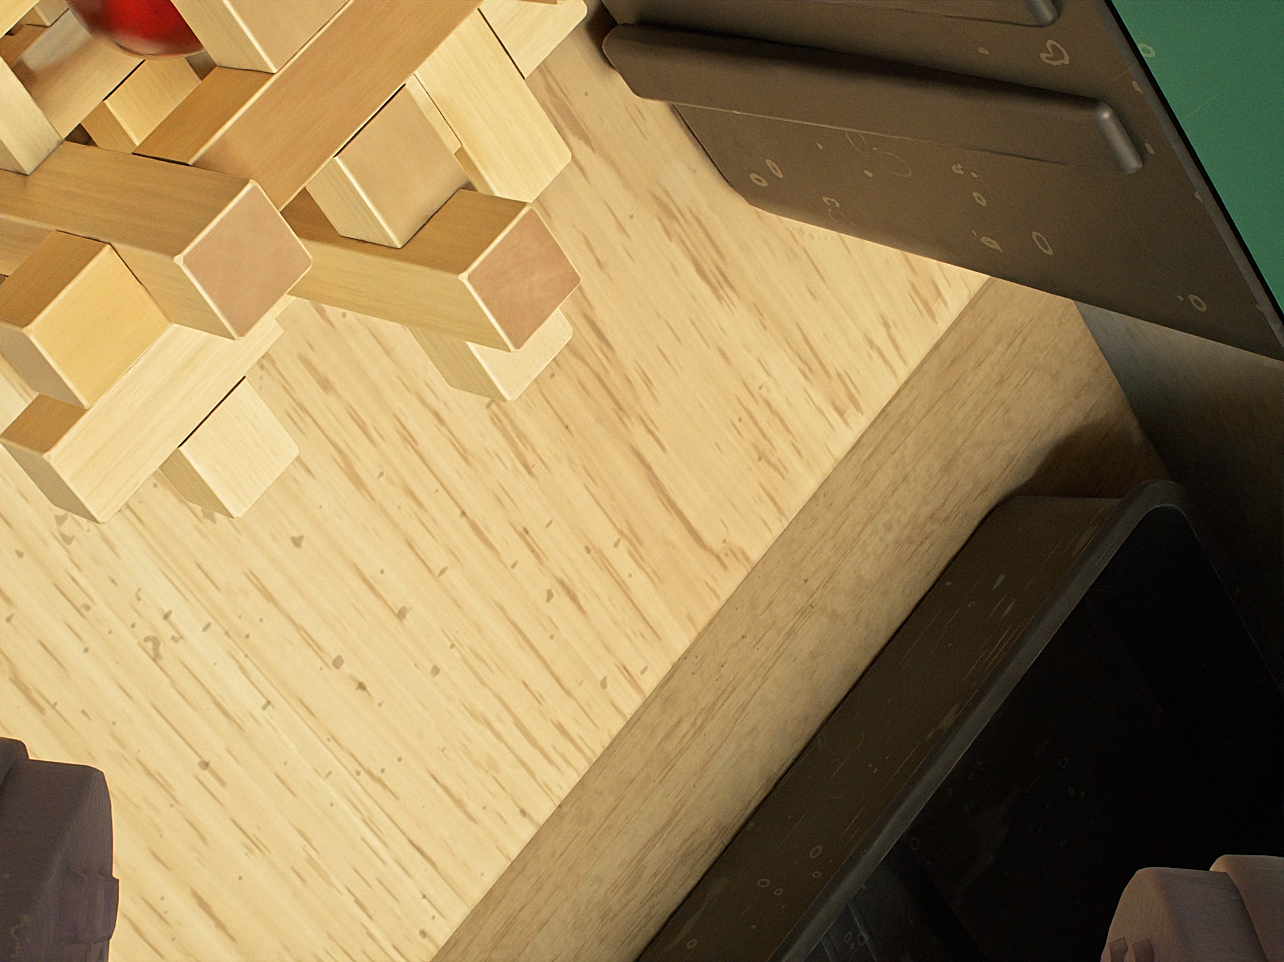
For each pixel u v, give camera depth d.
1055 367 1.003
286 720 0.427
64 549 0.398
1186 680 1.042
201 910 0.424
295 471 0.420
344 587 0.429
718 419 0.470
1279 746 1.043
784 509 0.483
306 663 0.428
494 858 0.458
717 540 0.475
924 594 0.983
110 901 0.119
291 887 0.434
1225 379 1.006
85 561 0.400
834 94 0.395
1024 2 0.347
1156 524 0.972
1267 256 0.363
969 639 0.949
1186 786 1.092
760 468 0.478
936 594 0.977
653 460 0.463
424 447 0.434
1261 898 0.115
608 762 0.908
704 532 0.472
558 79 0.436
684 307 0.460
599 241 0.447
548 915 0.904
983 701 0.914
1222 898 0.116
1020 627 0.939
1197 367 1.012
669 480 0.466
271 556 0.420
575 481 0.453
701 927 0.922
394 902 0.447
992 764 1.018
